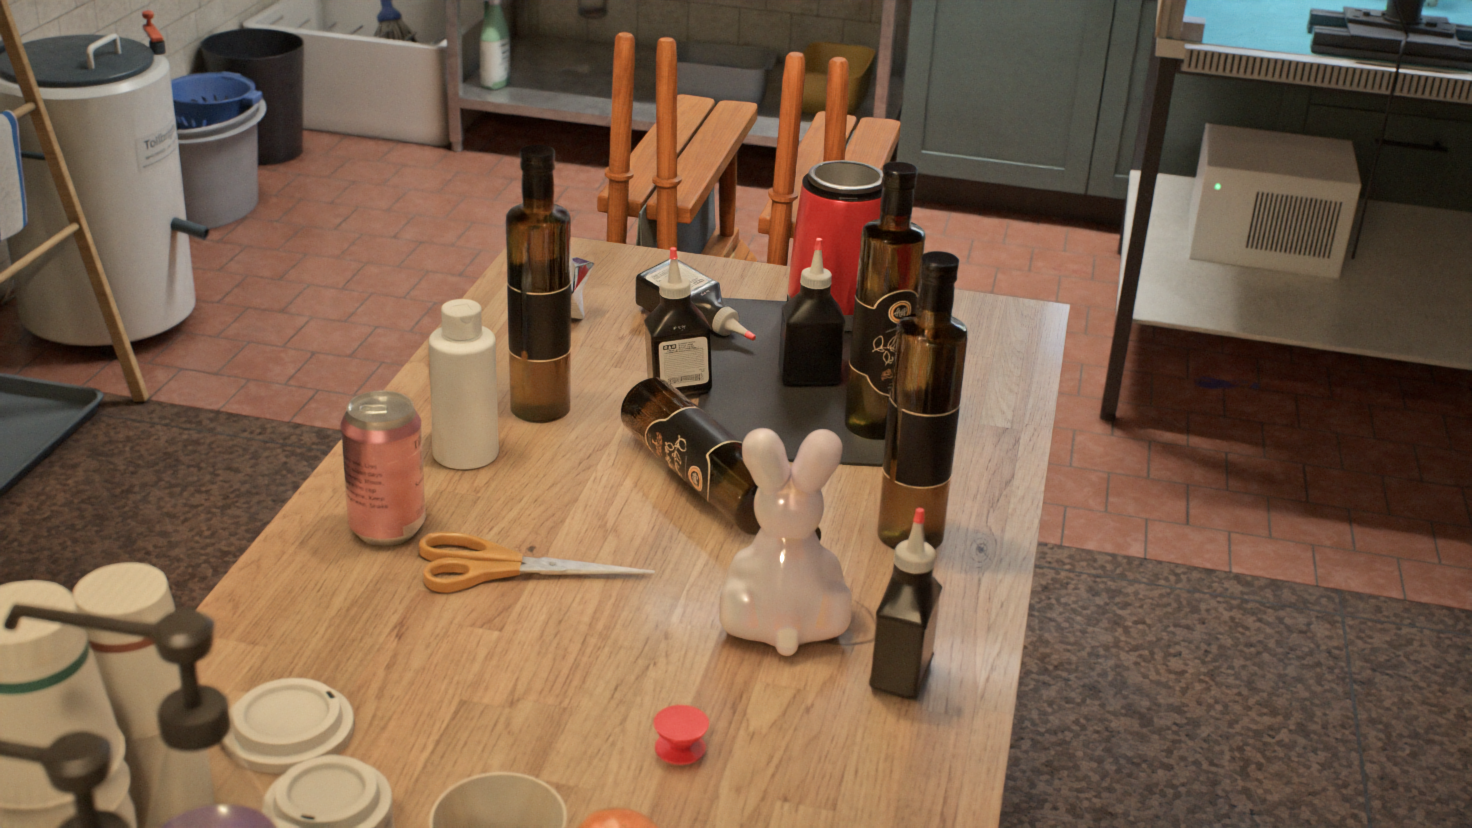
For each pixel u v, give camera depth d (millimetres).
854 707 1348
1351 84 3199
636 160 2302
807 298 1746
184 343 3772
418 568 1482
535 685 1353
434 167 4712
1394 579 3198
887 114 4776
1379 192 4322
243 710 1282
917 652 1332
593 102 4749
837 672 1385
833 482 1634
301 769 1179
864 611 1458
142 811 1162
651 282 1894
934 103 4472
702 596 1466
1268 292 3718
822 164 1884
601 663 1381
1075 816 2609
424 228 4359
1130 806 2634
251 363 3708
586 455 1656
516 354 1671
